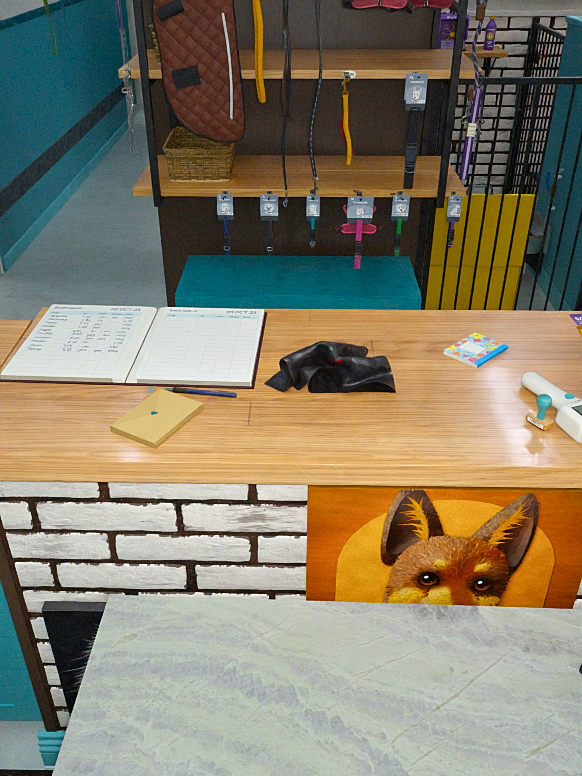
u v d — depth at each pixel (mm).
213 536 1351
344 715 1064
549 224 3870
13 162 4298
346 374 1399
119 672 1127
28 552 1382
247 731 1044
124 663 1140
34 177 4618
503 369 1457
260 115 2923
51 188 4948
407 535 1303
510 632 1187
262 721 1057
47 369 1438
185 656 1150
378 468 1207
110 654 1154
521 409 1338
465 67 2381
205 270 3041
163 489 1289
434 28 2684
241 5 2714
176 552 1372
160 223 3176
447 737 1036
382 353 1512
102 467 1219
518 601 1388
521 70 4847
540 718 1060
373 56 2581
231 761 1007
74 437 1269
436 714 1066
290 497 1291
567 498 1248
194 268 3059
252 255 3246
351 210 2529
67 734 1042
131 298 3896
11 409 1343
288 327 1611
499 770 996
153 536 1353
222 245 3224
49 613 1437
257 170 2764
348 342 1552
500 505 1260
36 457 1222
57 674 1581
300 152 2998
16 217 4349
